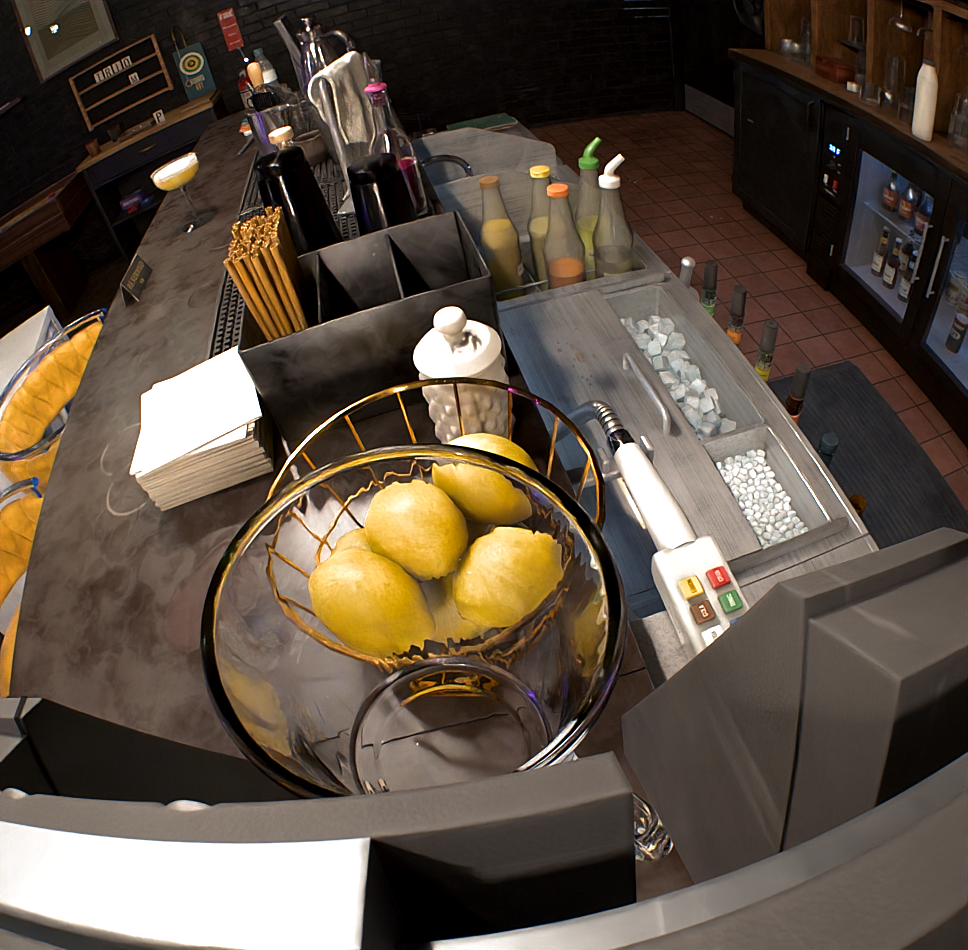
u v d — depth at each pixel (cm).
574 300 107.9
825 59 166.0
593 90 357.1
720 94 320.6
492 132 140.2
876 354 195.9
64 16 212.8
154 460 49.6
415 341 51.2
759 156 227.3
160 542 51.5
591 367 96.2
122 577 49.6
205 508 53.1
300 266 55.2
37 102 251.2
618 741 35.4
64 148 285.7
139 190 322.6
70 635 46.4
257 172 60.3
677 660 43.8
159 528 52.6
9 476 86.7
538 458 50.4
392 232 56.8
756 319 216.2
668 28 322.1
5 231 262.1
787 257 240.3
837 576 5.0
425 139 138.0
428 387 45.7
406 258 59.5
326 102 68.8
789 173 211.5
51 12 205.7
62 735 5.0
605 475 56.0
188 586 47.8
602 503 32.7
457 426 47.6
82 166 269.8
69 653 45.1
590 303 106.7
